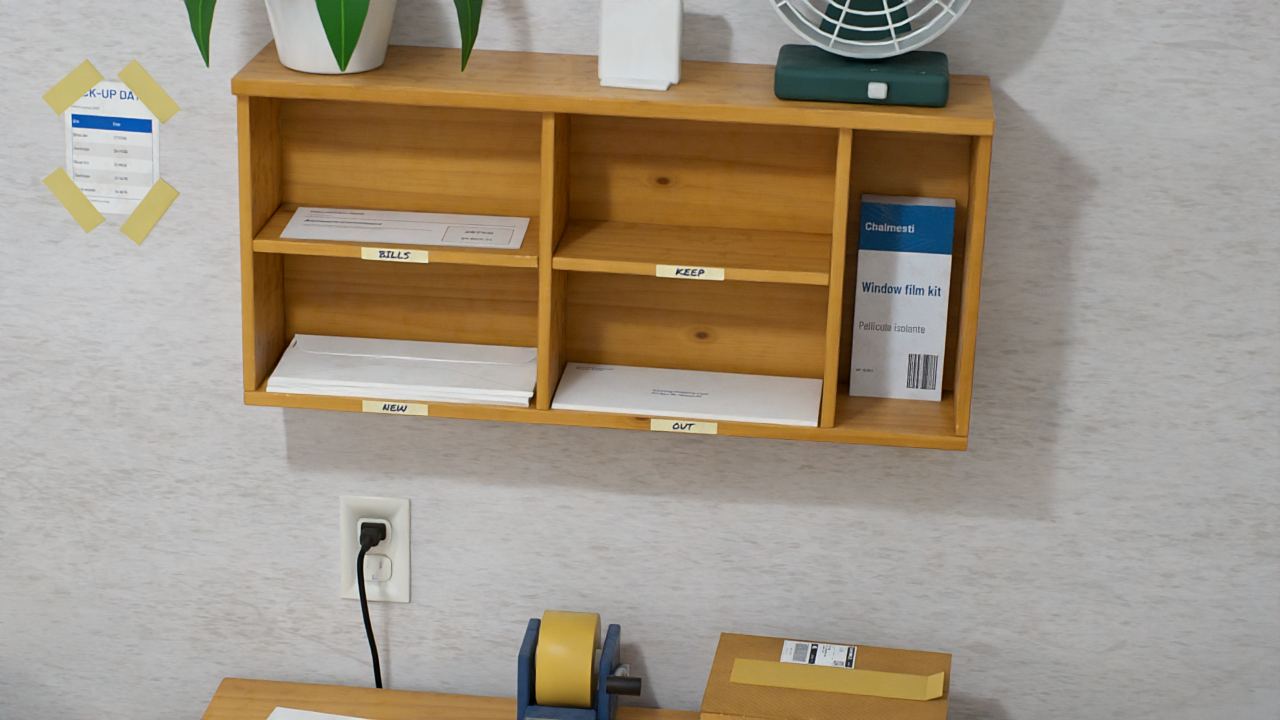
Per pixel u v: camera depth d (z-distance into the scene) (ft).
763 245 7.689
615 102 7.270
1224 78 7.609
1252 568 8.138
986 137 7.270
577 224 7.831
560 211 7.656
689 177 7.810
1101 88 7.655
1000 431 8.060
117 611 8.579
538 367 7.641
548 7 7.730
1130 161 7.723
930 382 7.845
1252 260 7.792
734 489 8.214
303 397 7.746
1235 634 8.221
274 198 7.841
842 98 7.280
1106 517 8.125
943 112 7.237
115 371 8.278
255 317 7.690
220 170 8.008
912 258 7.715
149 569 8.513
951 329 7.897
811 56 7.404
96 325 8.229
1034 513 8.144
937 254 7.703
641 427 7.675
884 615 8.316
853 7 7.311
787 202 7.808
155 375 8.270
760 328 7.955
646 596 8.374
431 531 8.367
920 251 7.705
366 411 7.741
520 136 7.816
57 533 8.500
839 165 7.339
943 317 7.769
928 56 7.450
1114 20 7.581
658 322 7.981
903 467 8.133
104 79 7.942
